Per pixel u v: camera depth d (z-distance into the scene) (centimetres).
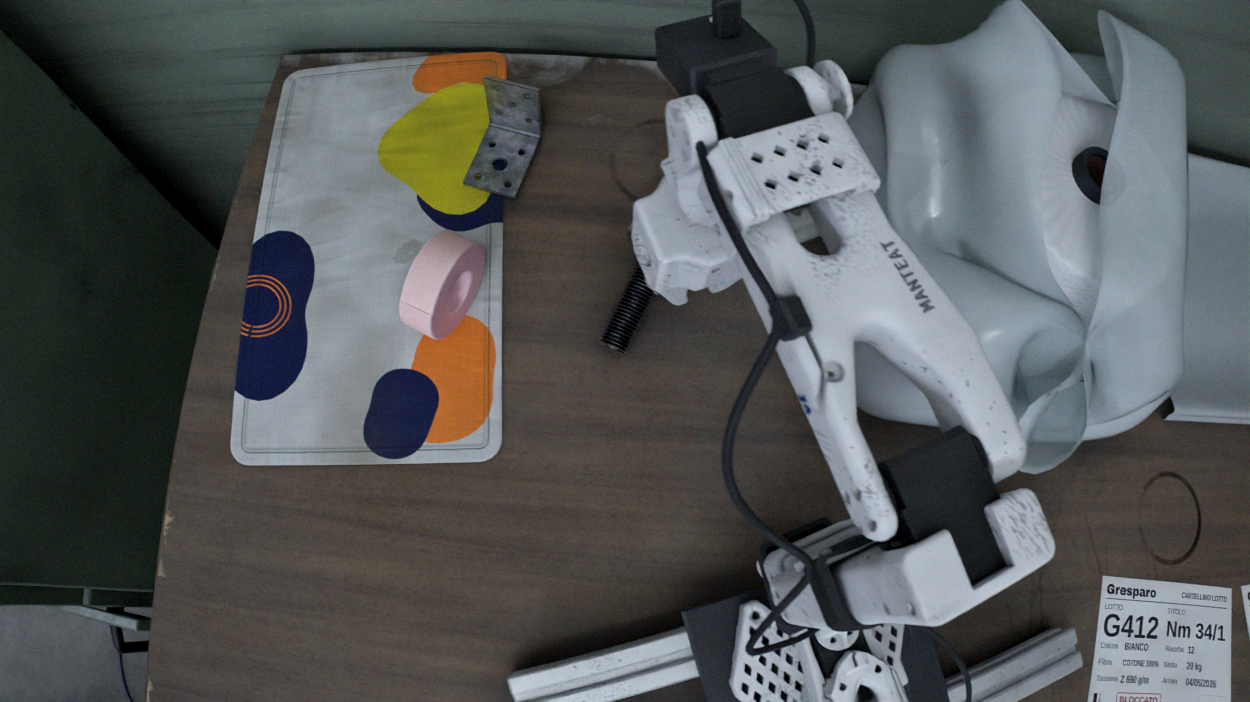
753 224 22.4
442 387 49.6
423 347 50.4
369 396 49.2
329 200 53.8
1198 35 45.5
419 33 57.7
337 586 45.4
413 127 55.9
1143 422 50.2
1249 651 44.4
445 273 44.7
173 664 43.0
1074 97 40.1
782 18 53.6
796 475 48.5
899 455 20.8
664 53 31.9
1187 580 46.3
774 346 21.8
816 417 22.1
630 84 57.7
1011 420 21.0
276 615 44.6
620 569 46.4
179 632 43.7
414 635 44.6
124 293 67.8
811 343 21.9
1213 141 57.3
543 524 47.1
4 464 50.4
